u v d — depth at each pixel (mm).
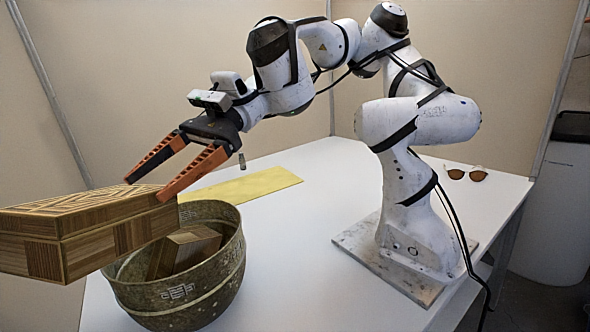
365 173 1111
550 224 1160
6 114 508
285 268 612
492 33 914
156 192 340
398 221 571
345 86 1567
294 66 430
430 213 568
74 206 266
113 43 931
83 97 915
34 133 622
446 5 1007
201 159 379
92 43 896
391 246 597
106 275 376
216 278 414
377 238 642
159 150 418
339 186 1011
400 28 630
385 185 582
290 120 1529
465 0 952
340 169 1180
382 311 484
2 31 641
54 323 424
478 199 831
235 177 1198
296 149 1546
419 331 442
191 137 453
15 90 595
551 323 1088
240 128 478
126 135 1025
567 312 1128
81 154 950
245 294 549
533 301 1191
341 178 1083
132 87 999
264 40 404
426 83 526
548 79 830
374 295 519
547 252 1205
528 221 1224
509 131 954
